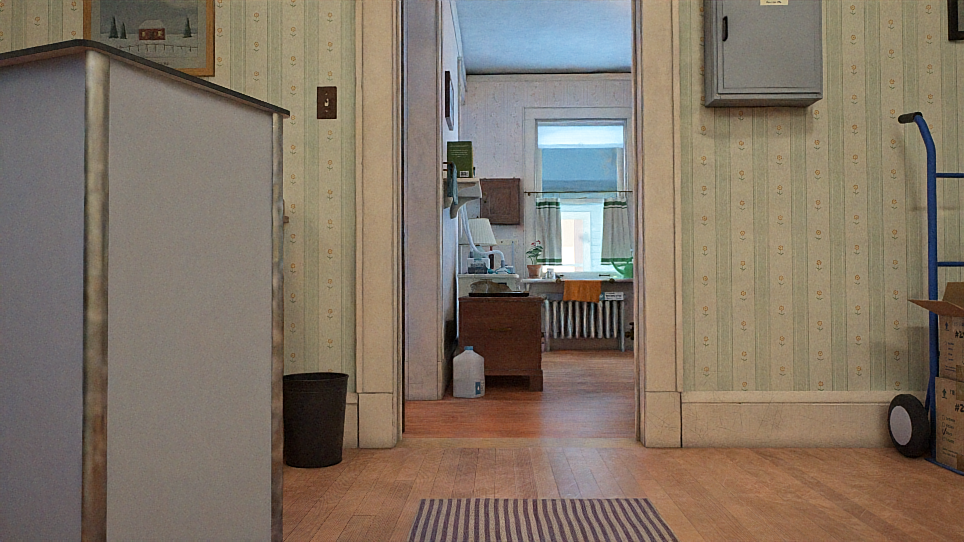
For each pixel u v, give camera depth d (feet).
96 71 3.126
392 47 8.287
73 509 3.106
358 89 8.194
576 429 9.141
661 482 6.648
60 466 3.141
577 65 20.287
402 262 8.832
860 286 8.128
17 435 3.247
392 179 8.253
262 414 4.128
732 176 8.182
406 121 11.688
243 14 8.328
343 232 8.250
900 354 8.102
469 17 16.640
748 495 6.221
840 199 8.153
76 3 8.368
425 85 11.676
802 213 8.158
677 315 8.070
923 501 6.023
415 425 9.461
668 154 8.142
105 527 3.140
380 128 8.209
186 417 3.598
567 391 12.470
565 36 17.934
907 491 6.317
